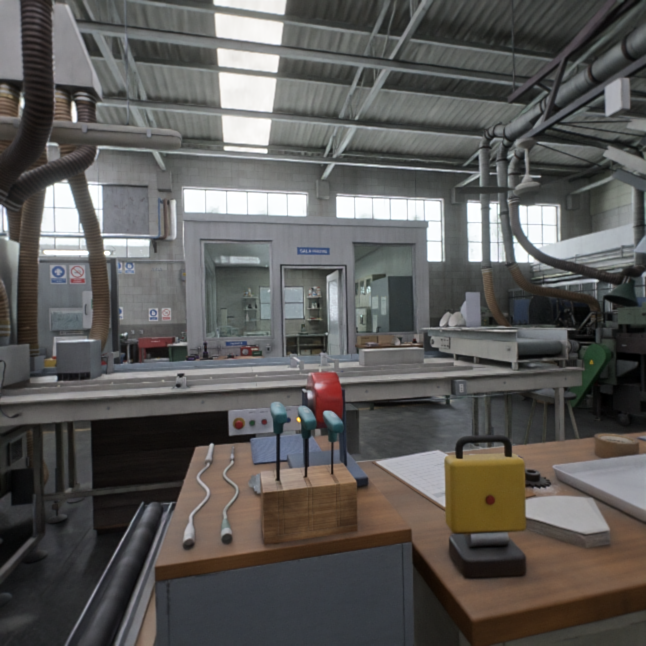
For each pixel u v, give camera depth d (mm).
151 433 2340
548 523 691
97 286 2711
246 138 9460
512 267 4595
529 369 2342
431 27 6544
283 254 5712
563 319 5245
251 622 512
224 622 505
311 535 542
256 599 514
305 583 528
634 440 1048
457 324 3014
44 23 1580
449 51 7048
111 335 5581
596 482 899
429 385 2145
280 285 5845
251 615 512
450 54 7091
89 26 4758
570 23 6578
